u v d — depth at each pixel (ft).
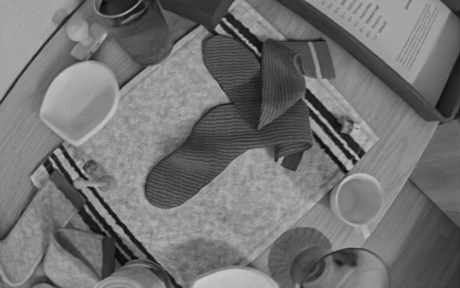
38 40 1.512
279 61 1.480
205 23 1.484
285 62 1.457
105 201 1.426
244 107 1.453
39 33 1.481
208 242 1.412
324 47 1.523
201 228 1.419
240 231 1.420
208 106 1.483
